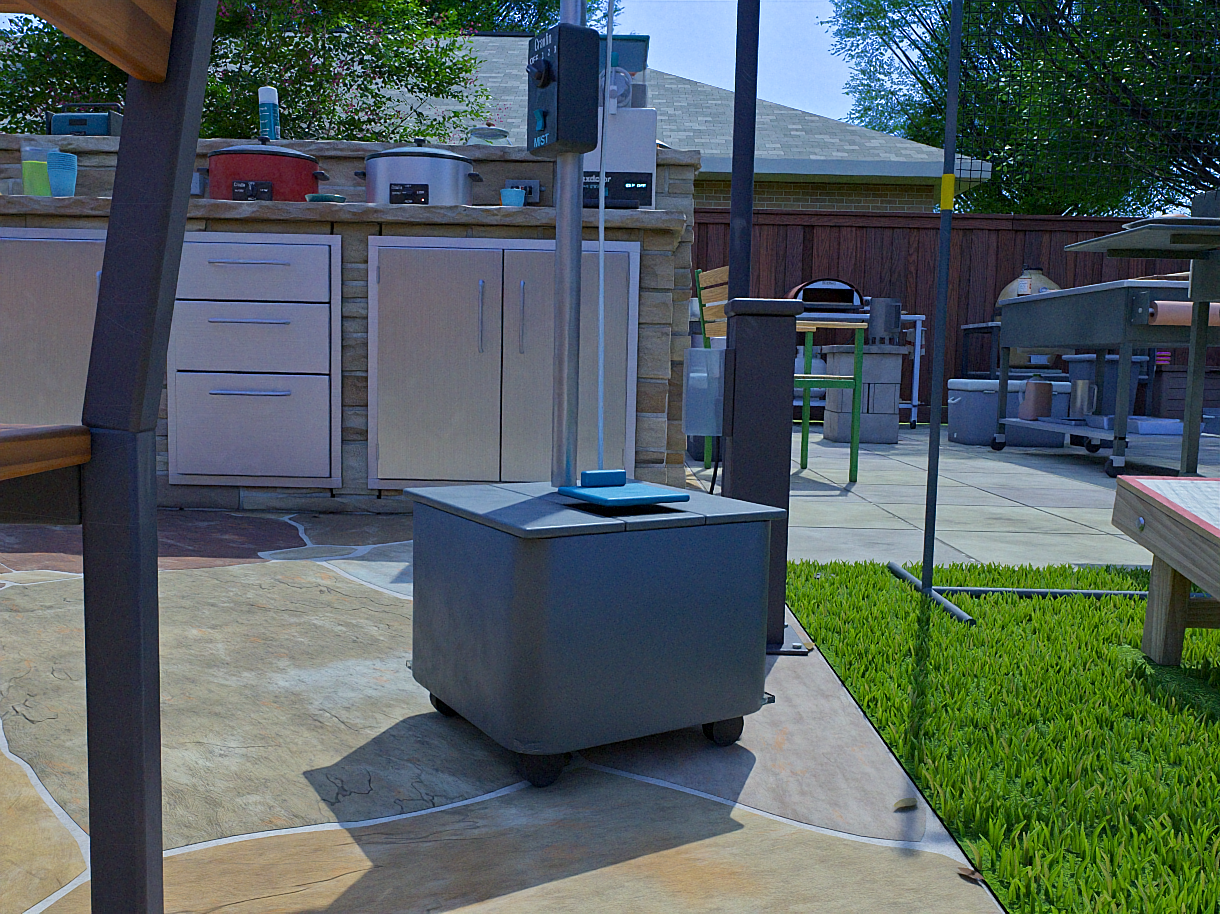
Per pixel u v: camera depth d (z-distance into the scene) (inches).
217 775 45.85
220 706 54.78
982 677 62.89
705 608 47.21
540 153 51.91
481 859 38.71
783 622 68.21
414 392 119.69
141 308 19.23
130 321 19.25
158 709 20.81
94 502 19.54
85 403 19.39
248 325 119.11
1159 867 37.84
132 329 19.26
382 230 119.41
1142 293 179.54
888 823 42.55
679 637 46.57
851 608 78.55
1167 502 63.47
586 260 118.15
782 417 66.92
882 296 356.69
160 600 77.84
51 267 118.66
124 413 19.40
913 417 321.23
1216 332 183.23
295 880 36.83
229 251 118.35
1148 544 64.92
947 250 82.11
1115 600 82.63
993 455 229.62
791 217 353.09
